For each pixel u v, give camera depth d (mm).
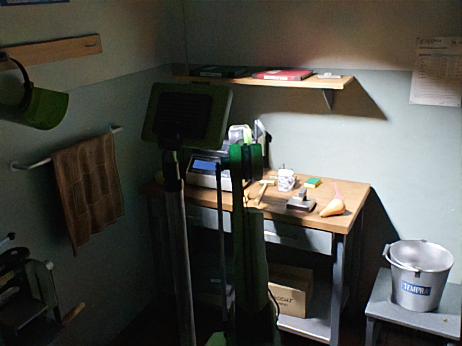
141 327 2639
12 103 1710
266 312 1360
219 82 2243
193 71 2304
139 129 2406
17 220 1801
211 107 1253
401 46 1998
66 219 1913
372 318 2013
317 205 2066
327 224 1914
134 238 2499
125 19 2200
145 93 2412
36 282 1447
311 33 2157
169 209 1286
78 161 1921
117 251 2383
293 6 2152
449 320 1932
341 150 2295
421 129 2082
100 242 2255
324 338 2166
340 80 2035
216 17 2354
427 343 2428
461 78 1931
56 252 2006
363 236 2410
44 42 1780
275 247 2706
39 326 1478
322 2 2085
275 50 2269
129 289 2525
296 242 2025
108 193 2120
